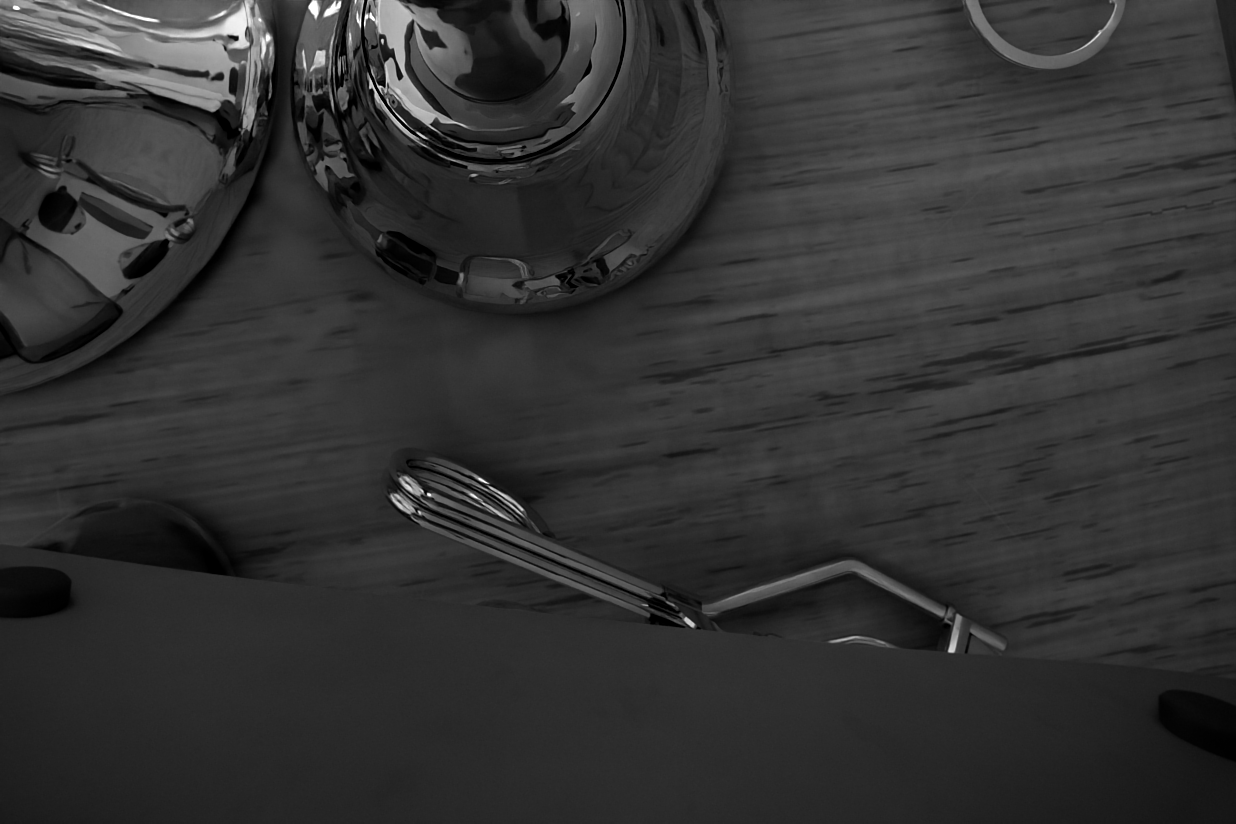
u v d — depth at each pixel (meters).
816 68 0.177
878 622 0.171
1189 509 0.174
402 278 0.164
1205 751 0.062
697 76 0.160
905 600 0.167
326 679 0.060
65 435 0.169
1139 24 0.180
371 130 0.131
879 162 0.176
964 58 0.178
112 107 0.145
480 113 0.119
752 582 0.171
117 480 0.169
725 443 0.172
